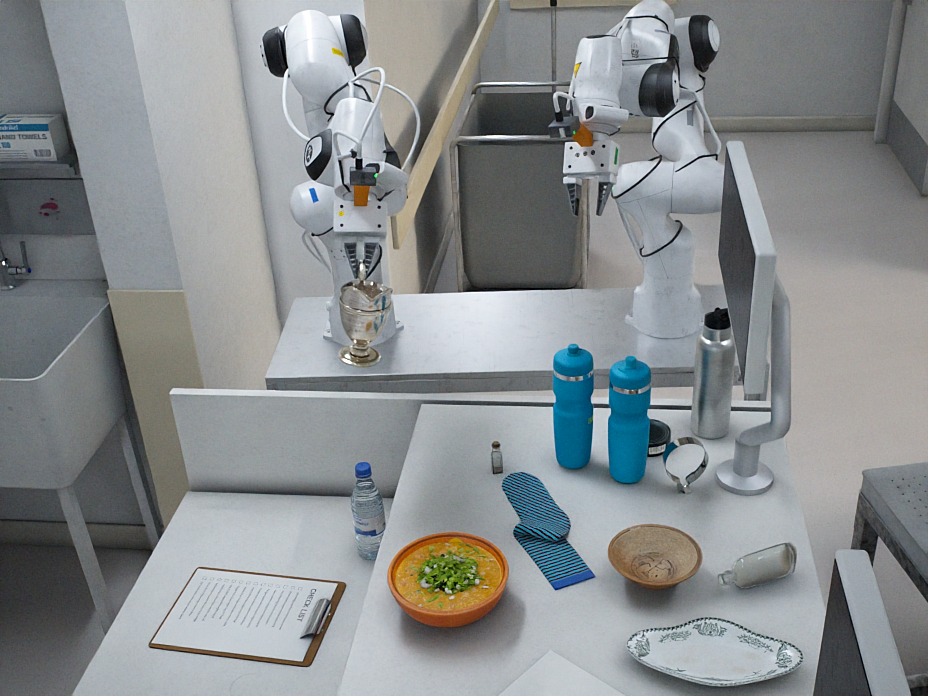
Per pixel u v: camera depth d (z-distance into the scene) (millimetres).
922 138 5733
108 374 2912
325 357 2413
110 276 2778
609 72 1938
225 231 3069
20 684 3022
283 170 3323
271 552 2231
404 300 2640
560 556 1795
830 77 6590
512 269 4650
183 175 2759
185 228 2779
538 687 1546
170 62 2665
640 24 2165
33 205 2913
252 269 3309
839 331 4537
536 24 6638
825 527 3440
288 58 2073
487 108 5065
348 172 1844
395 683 1574
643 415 1892
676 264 2337
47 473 2702
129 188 2644
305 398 2285
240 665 1959
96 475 3387
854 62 6528
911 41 5977
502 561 1694
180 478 3080
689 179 2245
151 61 2555
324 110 2079
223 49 3028
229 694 1900
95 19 2439
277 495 2400
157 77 2591
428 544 1751
